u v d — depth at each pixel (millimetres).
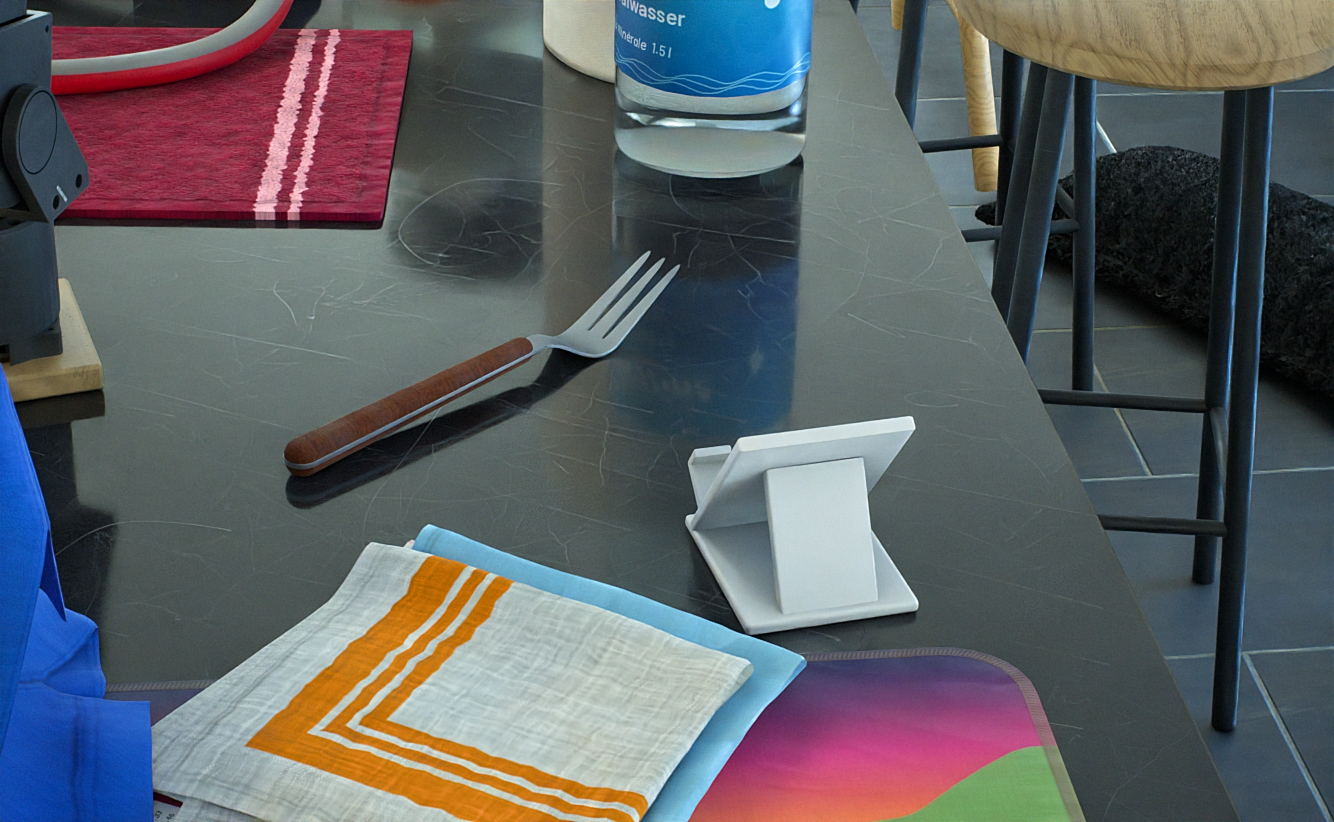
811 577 1010
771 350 1183
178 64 1382
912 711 965
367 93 1385
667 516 1071
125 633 995
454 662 960
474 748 919
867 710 965
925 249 1266
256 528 1056
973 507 1082
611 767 911
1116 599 1030
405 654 963
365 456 1102
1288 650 2591
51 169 1092
